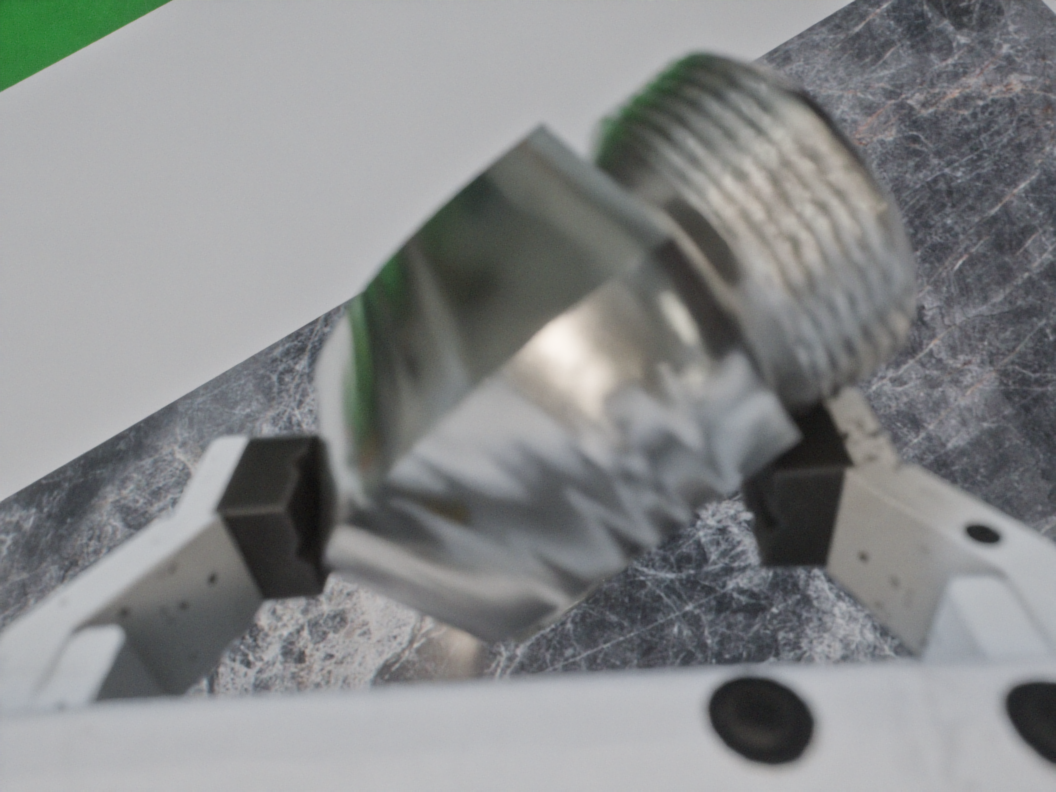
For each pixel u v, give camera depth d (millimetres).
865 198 68
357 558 86
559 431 70
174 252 437
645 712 58
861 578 94
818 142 68
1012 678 58
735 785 53
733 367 70
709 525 370
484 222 76
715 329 68
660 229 66
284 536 97
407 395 74
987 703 56
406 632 369
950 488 84
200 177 448
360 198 436
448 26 460
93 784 58
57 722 64
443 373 71
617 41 448
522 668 360
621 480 72
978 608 71
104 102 467
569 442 70
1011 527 78
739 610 359
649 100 76
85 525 396
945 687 58
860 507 89
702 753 55
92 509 398
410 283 79
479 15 461
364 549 84
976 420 372
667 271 66
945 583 81
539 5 459
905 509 82
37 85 474
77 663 77
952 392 376
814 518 94
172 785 58
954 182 404
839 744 55
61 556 393
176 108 462
